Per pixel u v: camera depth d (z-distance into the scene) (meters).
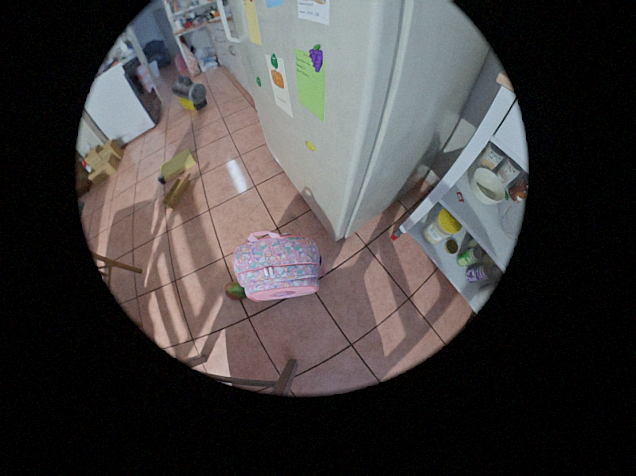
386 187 0.615
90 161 1.290
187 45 2.916
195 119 1.812
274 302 0.716
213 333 0.615
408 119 0.353
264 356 0.553
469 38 0.272
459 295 0.597
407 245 0.818
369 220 0.871
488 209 0.452
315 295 0.726
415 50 0.217
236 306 0.706
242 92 2.085
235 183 1.183
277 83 0.507
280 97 0.541
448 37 0.233
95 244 0.893
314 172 0.590
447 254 0.636
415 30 0.188
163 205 1.110
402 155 0.484
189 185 1.209
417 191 1.011
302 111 0.451
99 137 1.392
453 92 0.414
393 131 0.349
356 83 0.241
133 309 0.638
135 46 2.285
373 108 0.260
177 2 2.207
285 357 0.550
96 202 1.178
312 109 0.398
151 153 1.528
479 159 0.566
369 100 0.245
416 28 0.186
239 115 1.733
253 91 0.829
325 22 0.221
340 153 0.382
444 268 0.601
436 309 0.588
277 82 0.503
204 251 0.892
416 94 0.303
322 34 0.242
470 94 0.548
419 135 0.461
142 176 1.329
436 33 0.211
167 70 4.014
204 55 3.009
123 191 1.237
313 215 0.990
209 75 2.791
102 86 1.163
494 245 0.374
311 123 0.439
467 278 0.532
